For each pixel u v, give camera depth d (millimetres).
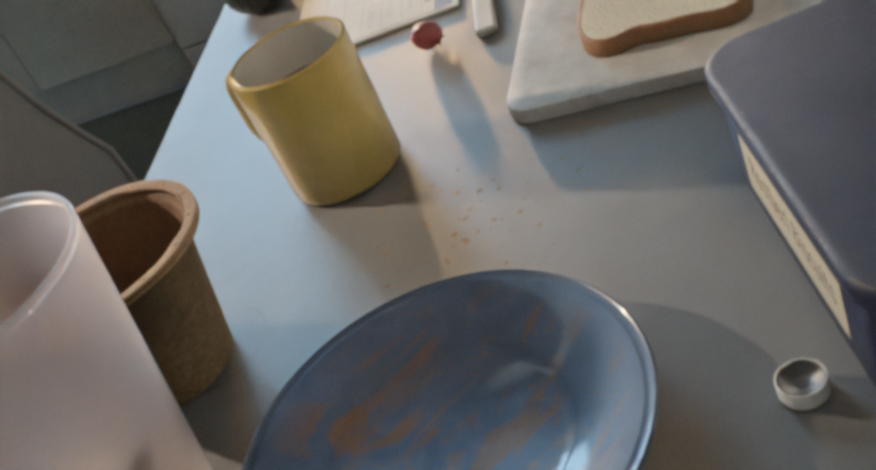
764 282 512
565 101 683
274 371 605
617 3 724
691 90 656
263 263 694
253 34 999
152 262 654
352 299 628
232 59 973
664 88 665
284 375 599
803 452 433
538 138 681
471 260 612
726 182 578
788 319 489
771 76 505
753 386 467
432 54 827
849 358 459
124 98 2956
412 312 568
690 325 509
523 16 792
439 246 634
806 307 490
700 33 680
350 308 622
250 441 567
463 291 564
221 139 857
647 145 631
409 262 634
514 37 797
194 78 974
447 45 829
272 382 598
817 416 443
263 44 718
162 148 887
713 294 519
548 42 747
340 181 699
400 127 760
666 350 503
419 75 809
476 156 693
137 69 2897
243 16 1045
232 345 635
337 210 709
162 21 2763
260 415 580
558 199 624
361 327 571
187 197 599
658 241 563
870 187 423
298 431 536
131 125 2865
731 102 502
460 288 565
